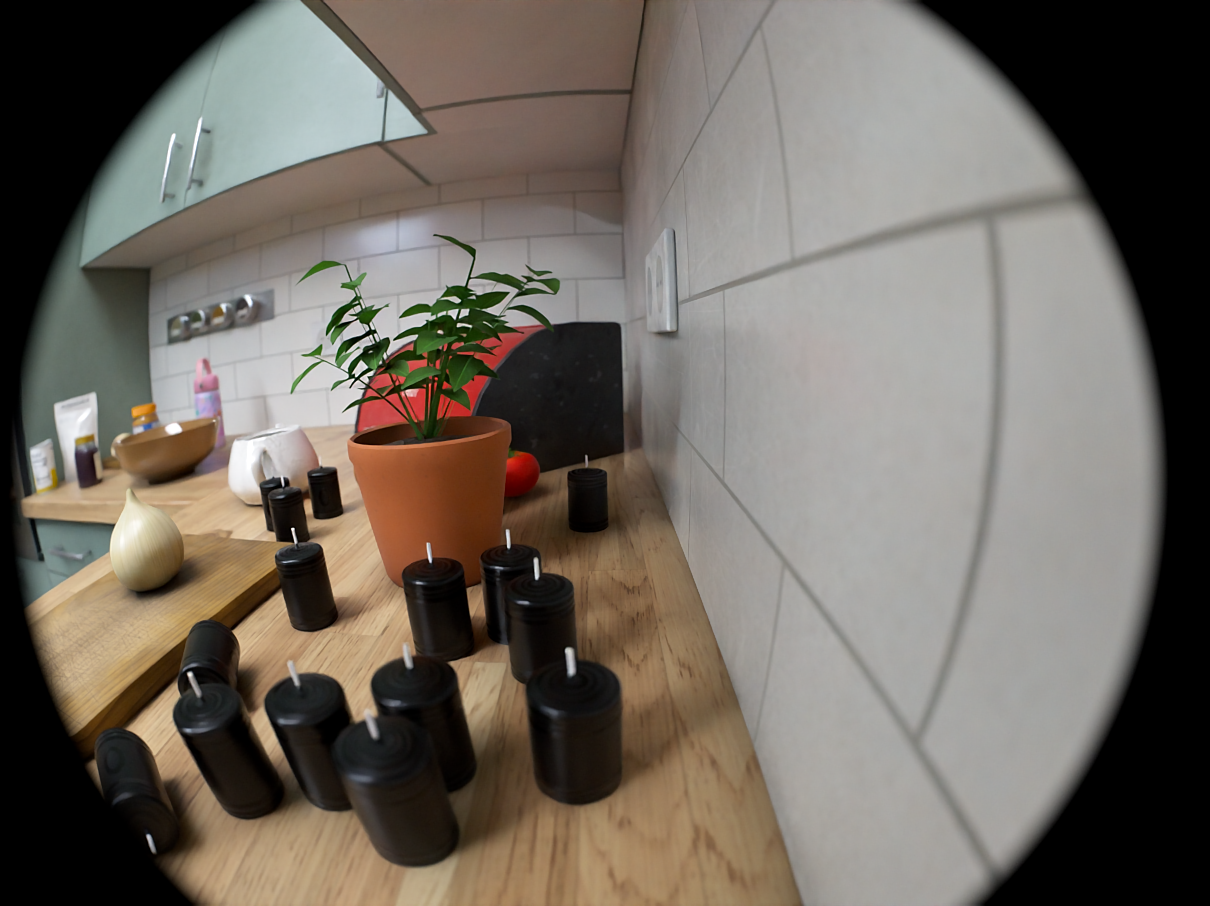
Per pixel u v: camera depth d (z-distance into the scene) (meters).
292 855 0.132
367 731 0.148
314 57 0.646
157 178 0.692
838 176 0.109
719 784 0.183
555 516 0.512
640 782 0.188
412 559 0.346
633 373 0.945
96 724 0.146
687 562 0.399
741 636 0.235
